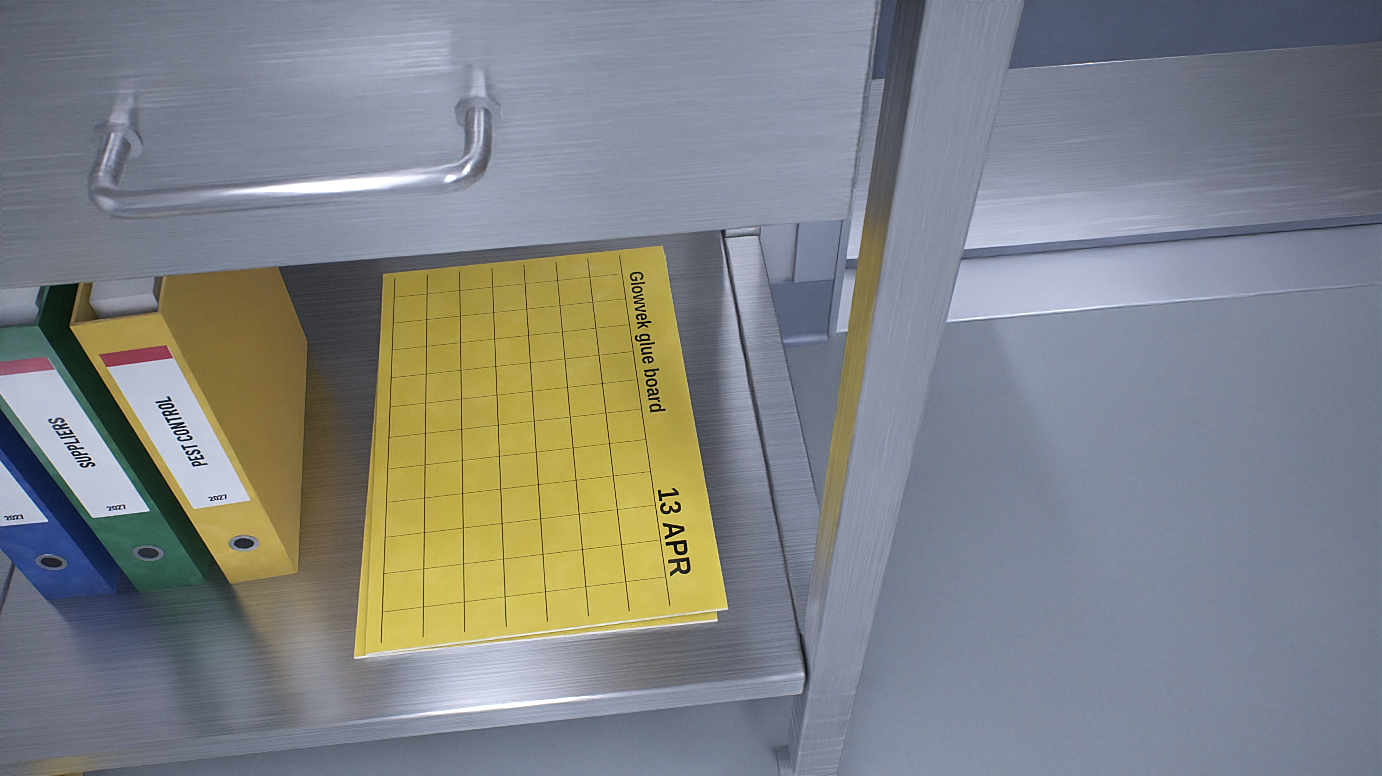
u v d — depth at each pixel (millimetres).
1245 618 1192
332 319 1139
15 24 402
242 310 899
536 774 1094
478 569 946
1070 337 1447
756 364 1095
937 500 1291
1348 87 1372
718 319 1133
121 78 423
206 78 427
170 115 437
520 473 1008
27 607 934
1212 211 1509
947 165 497
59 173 452
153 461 864
